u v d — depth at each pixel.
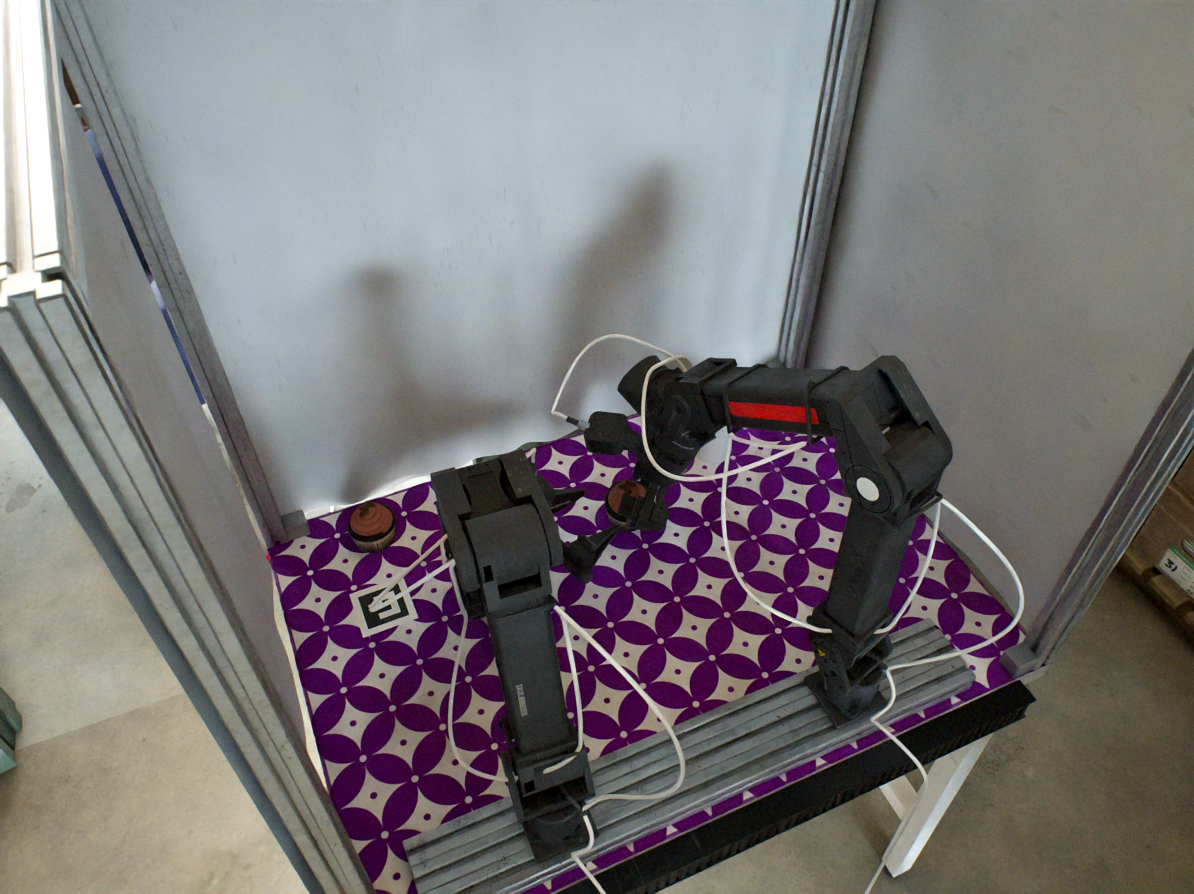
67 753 1.861
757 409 0.937
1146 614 2.073
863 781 1.076
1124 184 0.890
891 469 0.825
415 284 1.157
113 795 1.803
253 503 1.235
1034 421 1.095
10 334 0.357
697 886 1.685
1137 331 0.922
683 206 1.251
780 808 1.055
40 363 0.370
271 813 0.684
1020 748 1.861
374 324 1.178
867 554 0.912
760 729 1.090
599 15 1.025
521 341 1.298
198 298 1.046
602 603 1.239
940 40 1.051
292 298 1.096
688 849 1.025
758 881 1.691
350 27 0.927
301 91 0.950
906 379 0.848
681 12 1.064
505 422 1.380
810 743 1.072
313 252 1.072
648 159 1.174
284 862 1.716
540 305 1.257
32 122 0.445
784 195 1.316
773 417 0.923
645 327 1.365
